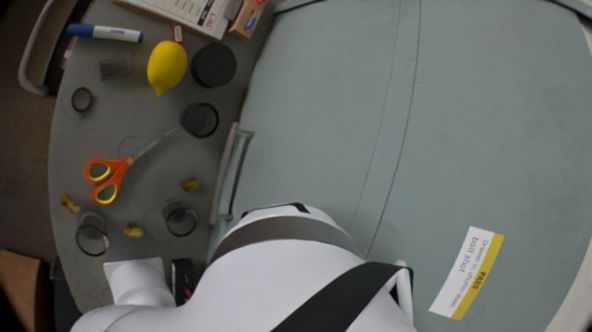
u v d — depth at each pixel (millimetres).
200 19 265
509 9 118
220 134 369
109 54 177
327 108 259
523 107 117
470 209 141
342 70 255
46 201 416
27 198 289
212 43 282
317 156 255
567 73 73
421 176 177
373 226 190
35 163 358
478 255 124
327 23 289
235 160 364
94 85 171
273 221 75
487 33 142
